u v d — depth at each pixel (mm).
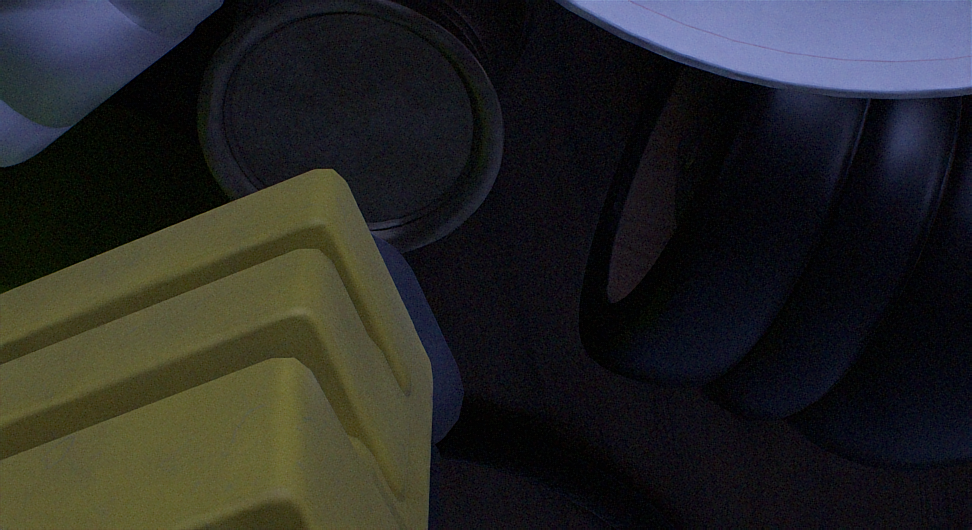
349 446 83
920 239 223
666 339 228
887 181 221
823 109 219
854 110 221
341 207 100
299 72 207
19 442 89
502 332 298
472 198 212
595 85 273
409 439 98
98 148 267
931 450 236
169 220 262
